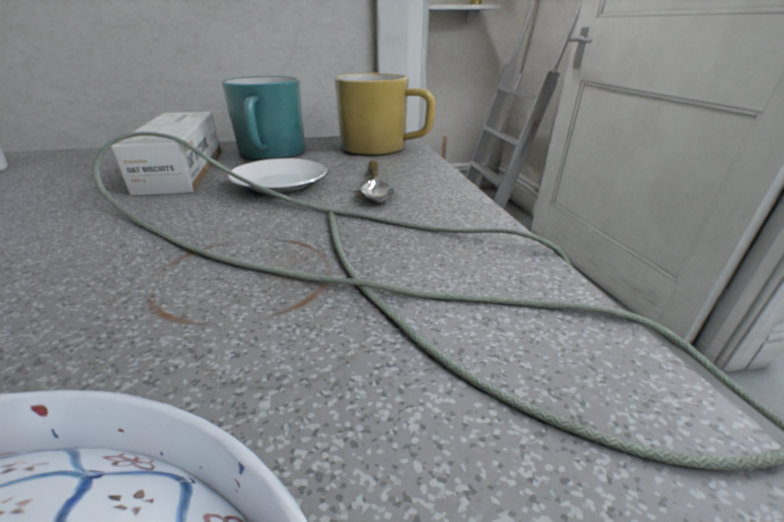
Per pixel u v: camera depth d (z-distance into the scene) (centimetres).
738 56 108.9
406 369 19.5
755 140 107.8
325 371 19.4
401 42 62.4
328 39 62.0
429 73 232.2
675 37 125.0
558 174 189.2
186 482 8.6
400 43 62.5
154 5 56.3
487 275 26.7
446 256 28.9
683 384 18.5
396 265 27.9
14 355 20.6
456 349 20.7
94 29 56.7
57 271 27.7
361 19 61.3
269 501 7.4
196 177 41.8
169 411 8.9
